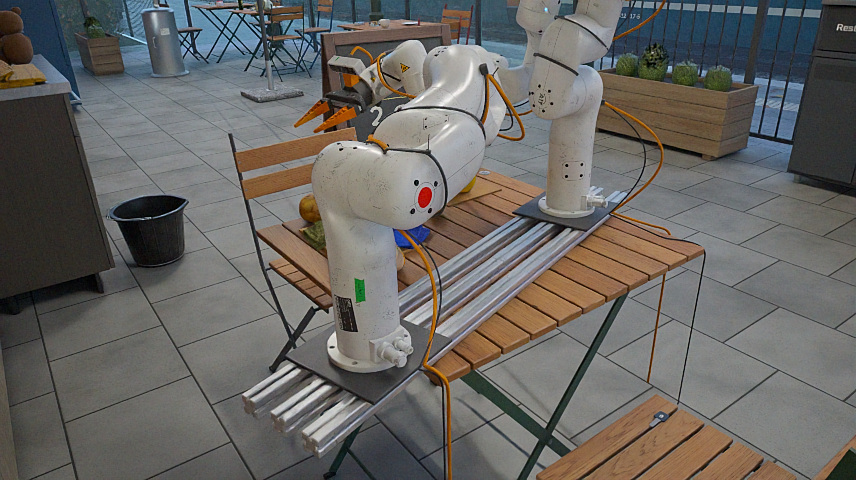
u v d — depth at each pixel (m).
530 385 2.017
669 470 1.083
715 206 3.349
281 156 1.842
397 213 0.715
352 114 1.261
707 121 3.985
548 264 1.193
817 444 1.744
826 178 3.471
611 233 1.341
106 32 8.297
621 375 2.050
